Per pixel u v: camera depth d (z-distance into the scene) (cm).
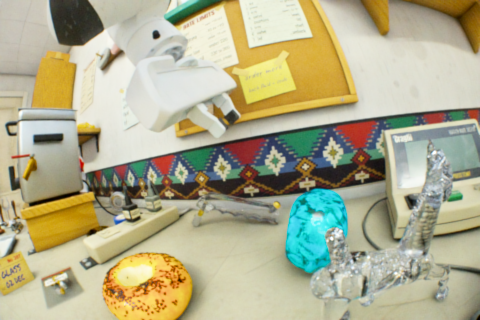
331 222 11.5
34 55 56.6
